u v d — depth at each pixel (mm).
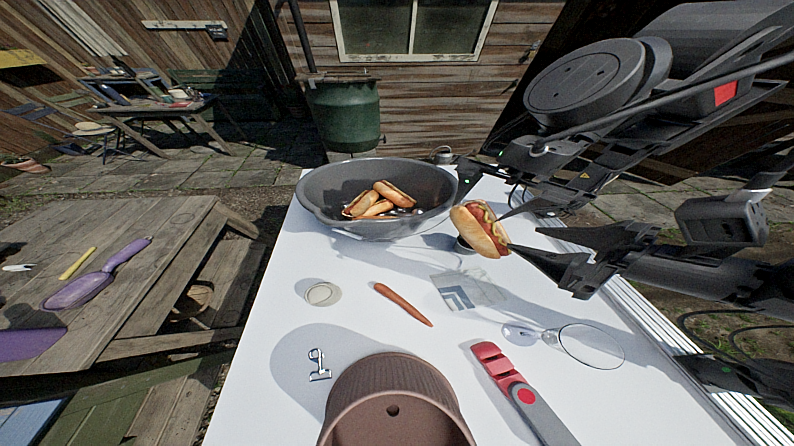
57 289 494
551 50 2804
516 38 1441
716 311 224
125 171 2281
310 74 1383
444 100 1840
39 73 2477
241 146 2767
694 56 144
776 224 1649
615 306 456
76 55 2785
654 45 129
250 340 406
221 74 3049
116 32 2597
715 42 136
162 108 1906
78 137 2036
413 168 539
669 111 273
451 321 432
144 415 696
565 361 380
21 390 436
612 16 2016
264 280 503
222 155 2570
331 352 391
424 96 1791
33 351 413
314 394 346
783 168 109
